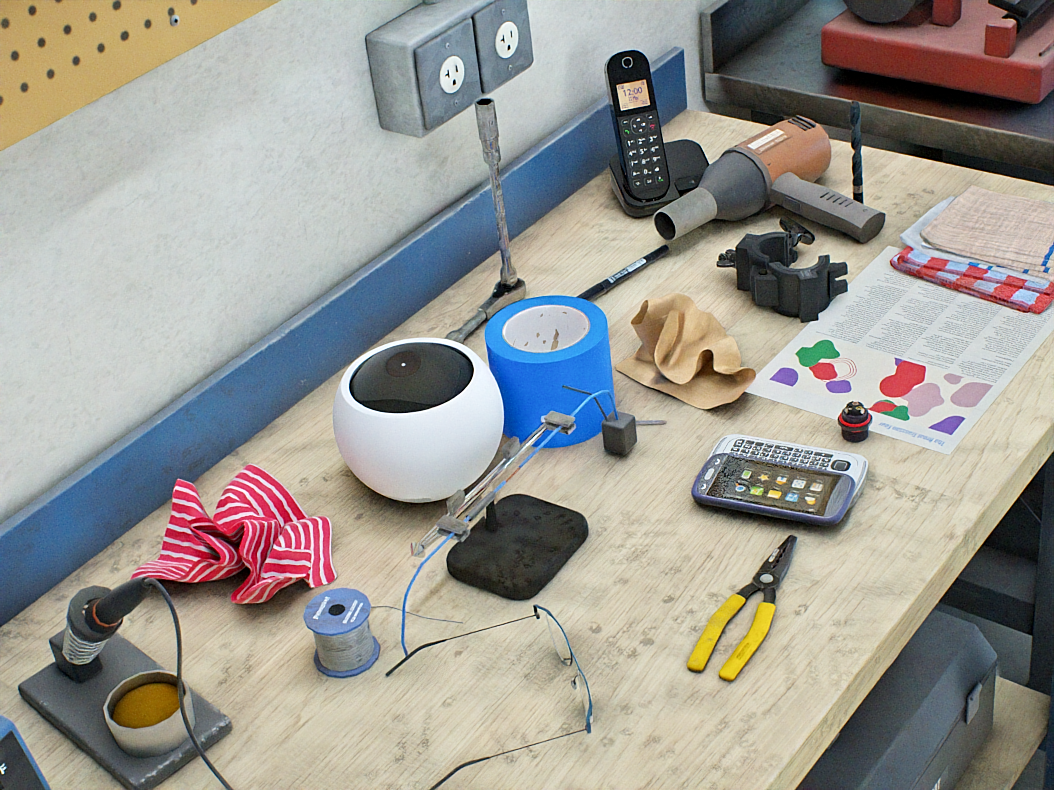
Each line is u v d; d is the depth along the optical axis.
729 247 1.825
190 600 1.446
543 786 1.234
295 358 1.650
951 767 2.055
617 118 1.874
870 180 1.911
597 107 1.956
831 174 1.933
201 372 1.584
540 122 1.907
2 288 1.375
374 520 1.508
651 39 2.042
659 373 1.638
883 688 1.990
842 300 1.716
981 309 1.676
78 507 1.476
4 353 1.394
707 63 2.134
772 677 1.298
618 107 1.873
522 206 1.885
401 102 1.651
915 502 1.448
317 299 1.686
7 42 1.269
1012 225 1.747
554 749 1.262
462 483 1.479
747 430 1.556
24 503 1.455
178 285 1.530
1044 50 1.936
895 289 1.722
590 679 1.317
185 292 1.539
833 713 1.277
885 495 1.460
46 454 1.460
